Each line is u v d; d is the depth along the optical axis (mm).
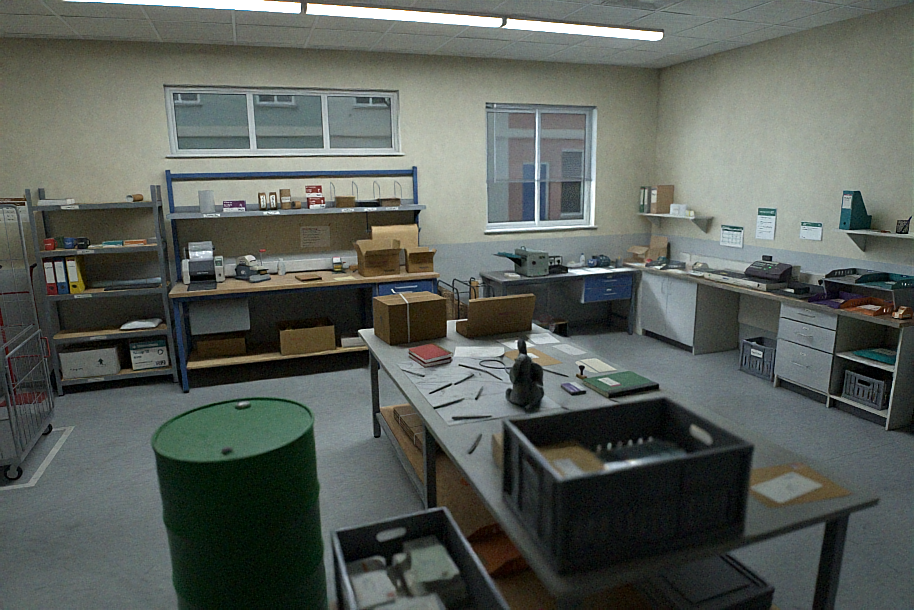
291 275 5634
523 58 6141
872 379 4137
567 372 3057
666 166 6842
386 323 3627
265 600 2065
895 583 2503
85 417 4519
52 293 4843
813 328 4500
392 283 5444
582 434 1878
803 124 5088
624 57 6142
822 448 3791
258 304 5782
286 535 2087
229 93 5435
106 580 2629
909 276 4233
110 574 2671
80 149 5011
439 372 3087
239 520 1977
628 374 2932
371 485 3458
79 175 5047
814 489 1857
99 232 5186
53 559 2778
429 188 6143
